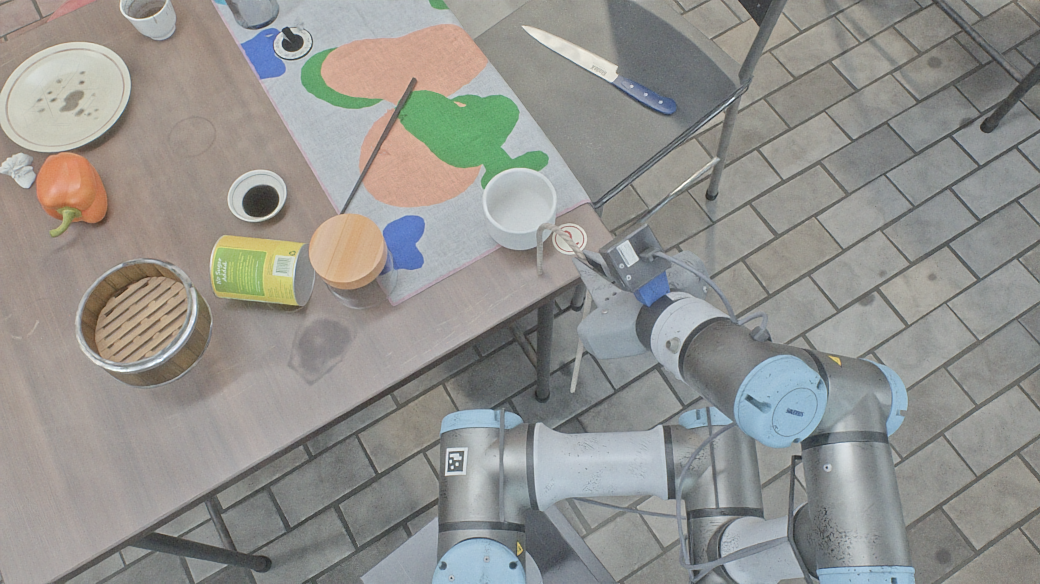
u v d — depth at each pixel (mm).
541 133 1080
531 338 1758
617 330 688
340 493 1646
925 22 2049
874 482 569
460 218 1030
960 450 1640
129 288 916
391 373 955
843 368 595
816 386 547
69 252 1030
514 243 962
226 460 922
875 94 1971
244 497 1651
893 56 2012
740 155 1920
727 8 2086
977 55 2005
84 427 942
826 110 1959
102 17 1174
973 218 1837
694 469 781
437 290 994
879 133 1927
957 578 1548
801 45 2033
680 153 1924
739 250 1824
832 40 2036
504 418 826
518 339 1571
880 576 545
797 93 1979
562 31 1486
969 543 1574
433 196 1043
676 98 1422
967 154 1902
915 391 1688
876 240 1822
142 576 1595
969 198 1856
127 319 902
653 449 797
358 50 1135
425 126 1084
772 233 1840
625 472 796
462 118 1087
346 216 921
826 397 555
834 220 1845
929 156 1902
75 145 1069
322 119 1094
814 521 587
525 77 1449
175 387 957
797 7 2080
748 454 785
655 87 1432
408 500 1636
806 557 599
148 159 1079
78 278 1015
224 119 1100
